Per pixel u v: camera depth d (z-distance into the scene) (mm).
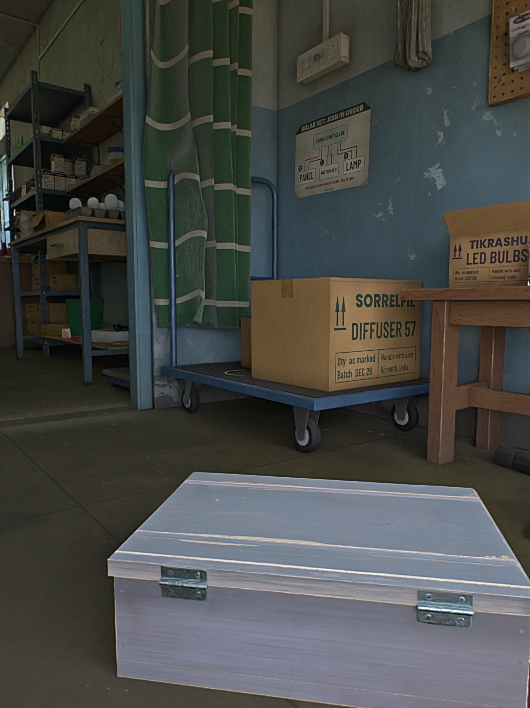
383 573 530
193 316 1860
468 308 1272
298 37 2116
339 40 1885
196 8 1839
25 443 1545
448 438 1361
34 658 616
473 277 1312
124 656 582
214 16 1880
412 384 1564
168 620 568
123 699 552
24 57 5316
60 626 676
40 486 1188
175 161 1890
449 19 1587
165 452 1457
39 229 3247
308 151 2112
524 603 502
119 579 573
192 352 2114
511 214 1208
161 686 571
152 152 1911
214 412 1984
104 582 783
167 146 1941
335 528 635
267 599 546
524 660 507
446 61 1604
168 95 1916
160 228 1946
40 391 2438
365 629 531
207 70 1835
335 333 1415
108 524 986
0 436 1626
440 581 518
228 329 2205
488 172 1521
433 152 1660
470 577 523
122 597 574
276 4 2201
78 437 1616
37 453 1445
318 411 1436
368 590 526
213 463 1359
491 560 561
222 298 2001
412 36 1586
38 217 3200
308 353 1469
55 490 1162
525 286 1133
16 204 4288
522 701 512
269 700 552
